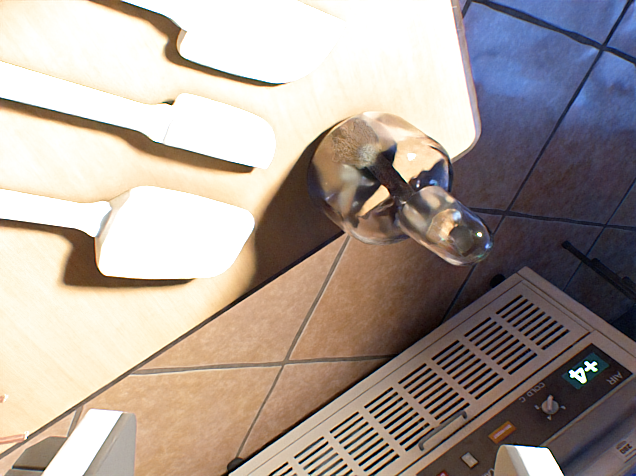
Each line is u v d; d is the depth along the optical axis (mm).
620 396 1734
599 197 2155
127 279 481
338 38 464
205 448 1849
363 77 491
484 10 1538
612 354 1818
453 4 497
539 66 1718
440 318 2072
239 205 495
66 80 390
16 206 404
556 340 1890
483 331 2033
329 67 472
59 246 442
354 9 458
